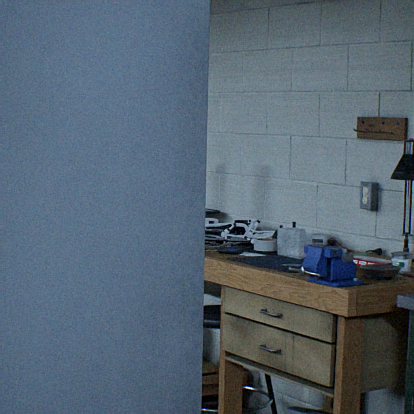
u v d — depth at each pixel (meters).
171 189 0.861
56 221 0.783
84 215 0.801
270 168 5.047
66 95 0.781
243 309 3.985
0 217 0.748
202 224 0.888
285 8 4.906
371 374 3.643
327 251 3.475
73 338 0.802
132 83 0.824
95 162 0.805
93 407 0.820
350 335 3.525
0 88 0.740
